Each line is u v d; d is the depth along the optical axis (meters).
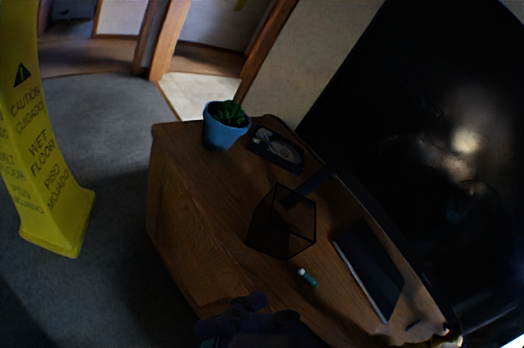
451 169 0.237
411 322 0.287
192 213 0.320
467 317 0.184
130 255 0.623
